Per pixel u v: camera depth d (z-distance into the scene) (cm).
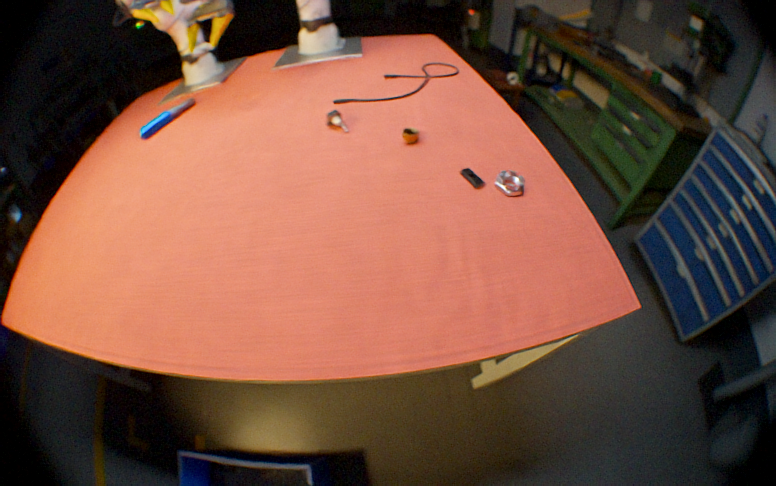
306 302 31.1
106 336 25.8
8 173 216.2
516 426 86.2
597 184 170.0
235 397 93.3
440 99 61.4
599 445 74.2
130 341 26.1
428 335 28.7
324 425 89.3
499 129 53.3
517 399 93.0
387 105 59.4
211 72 85.9
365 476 77.0
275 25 569.7
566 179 44.0
